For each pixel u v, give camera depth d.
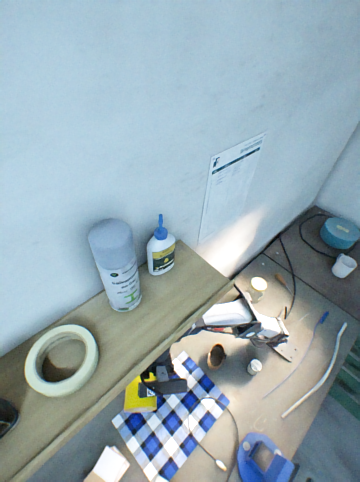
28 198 0.299
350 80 0.844
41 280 0.387
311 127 0.840
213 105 0.434
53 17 0.221
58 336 0.427
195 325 0.612
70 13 0.227
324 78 0.690
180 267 0.573
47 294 0.414
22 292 0.375
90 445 0.769
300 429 0.834
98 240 0.354
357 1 0.576
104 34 0.256
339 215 1.616
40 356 0.410
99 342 0.449
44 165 0.290
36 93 0.244
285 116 0.655
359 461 1.475
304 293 1.198
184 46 0.329
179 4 0.292
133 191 0.417
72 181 0.327
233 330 0.742
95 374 0.414
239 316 0.668
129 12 0.261
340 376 1.416
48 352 0.431
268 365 0.964
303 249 1.393
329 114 0.893
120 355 0.436
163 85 0.340
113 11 0.250
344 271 1.234
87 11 0.235
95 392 0.396
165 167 0.439
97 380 0.408
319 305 1.159
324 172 1.404
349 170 1.444
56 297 0.434
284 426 0.837
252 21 0.386
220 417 0.841
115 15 0.253
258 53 0.439
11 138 0.251
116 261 0.371
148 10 0.272
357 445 1.526
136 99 0.324
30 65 0.229
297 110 0.686
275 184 0.919
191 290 0.535
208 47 0.356
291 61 0.526
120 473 0.713
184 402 0.859
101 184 0.363
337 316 1.128
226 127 0.499
